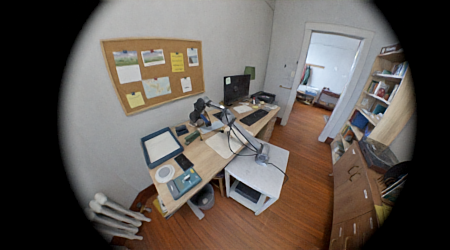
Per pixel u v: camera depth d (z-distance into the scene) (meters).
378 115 0.765
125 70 0.450
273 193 0.512
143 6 0.362
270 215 0.838
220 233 0.689
